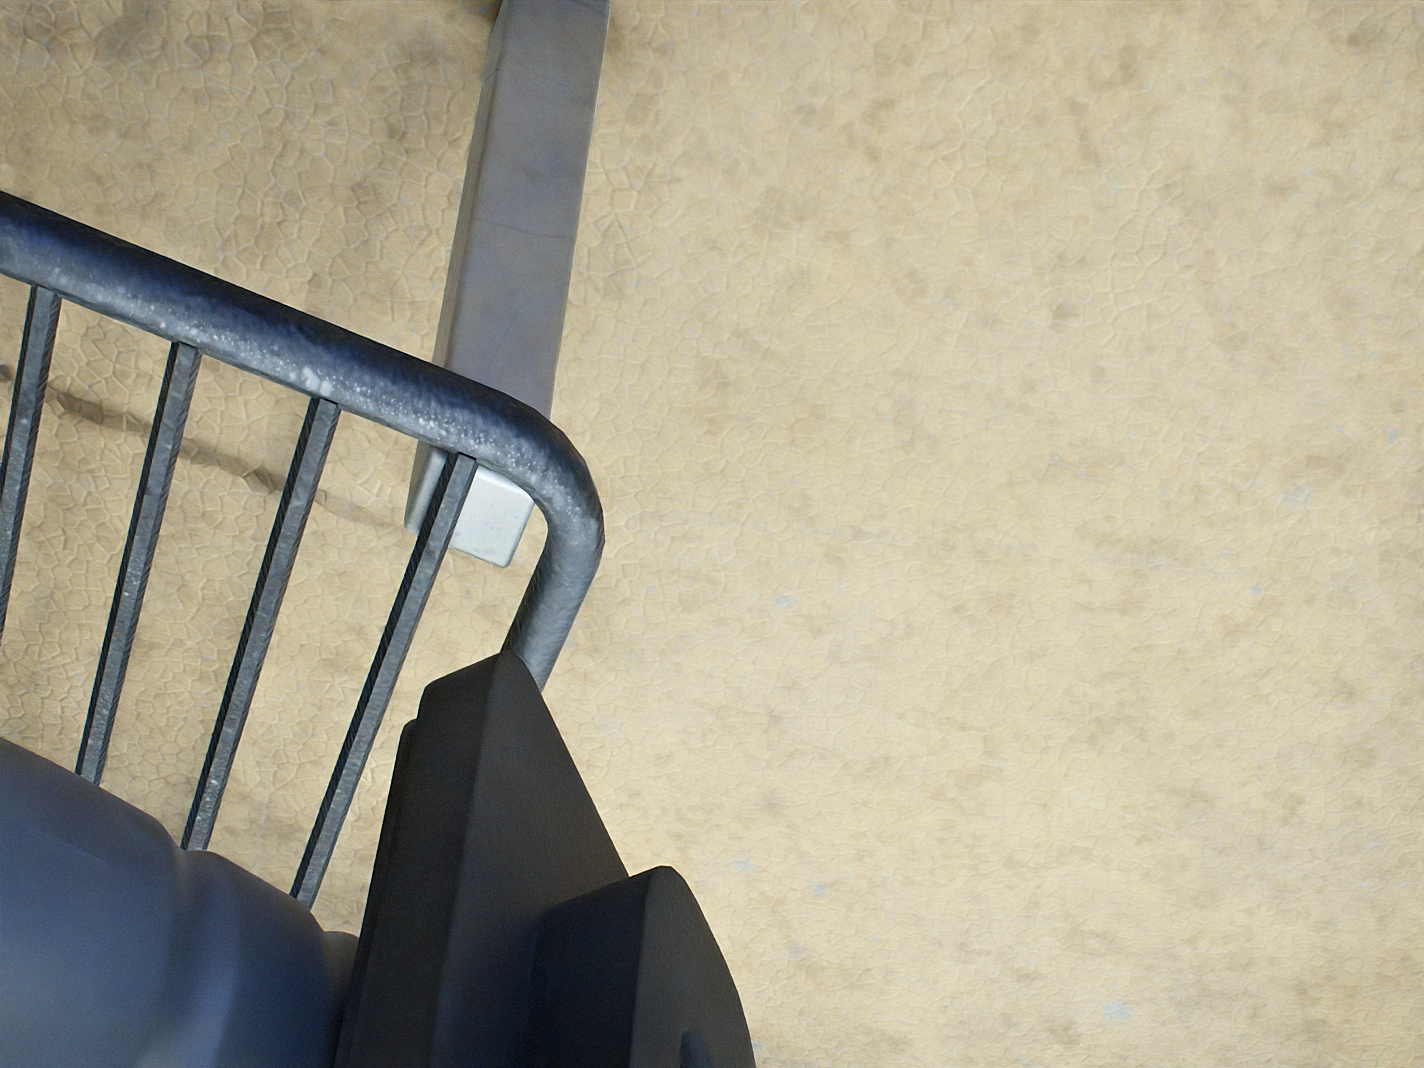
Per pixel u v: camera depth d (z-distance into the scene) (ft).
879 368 1.058
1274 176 0.961
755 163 0.988
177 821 1.357
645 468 1.118
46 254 0.757
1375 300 0.998
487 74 0.930
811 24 0.938
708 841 1.310
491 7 0.950
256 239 1.048
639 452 1.111
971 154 0.972
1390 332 1.009
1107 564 1.126
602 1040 0.431
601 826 0.502
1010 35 0.930
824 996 1.401
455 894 0.430
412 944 0.427
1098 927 1.324
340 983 0.475
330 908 1.398
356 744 0.909
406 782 0.459
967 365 1.051
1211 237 0.986
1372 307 1.001
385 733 1.278
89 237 0.763
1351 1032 1.369
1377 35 0.909
